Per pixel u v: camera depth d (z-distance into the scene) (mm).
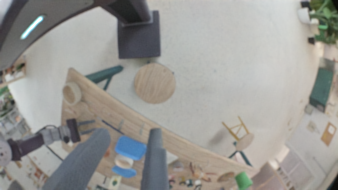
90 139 81
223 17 957
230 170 760
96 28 1000
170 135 565
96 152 79
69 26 943
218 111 1382
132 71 1197
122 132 562
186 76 1219
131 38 852
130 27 816
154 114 1390
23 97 1329
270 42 1000
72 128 357
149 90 797
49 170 1375
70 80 454
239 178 761
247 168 797
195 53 1127
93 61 1142
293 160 1292
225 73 1199
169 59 1153
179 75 1215
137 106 1350
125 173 729
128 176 734
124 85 1254
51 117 1479
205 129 1487
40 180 1029
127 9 497
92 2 54
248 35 1008
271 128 1587
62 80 1213
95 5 63
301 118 1602
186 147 602
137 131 556
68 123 346
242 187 647
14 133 1022
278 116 1481
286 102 1365
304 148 1025
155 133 94
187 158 643
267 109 1400
